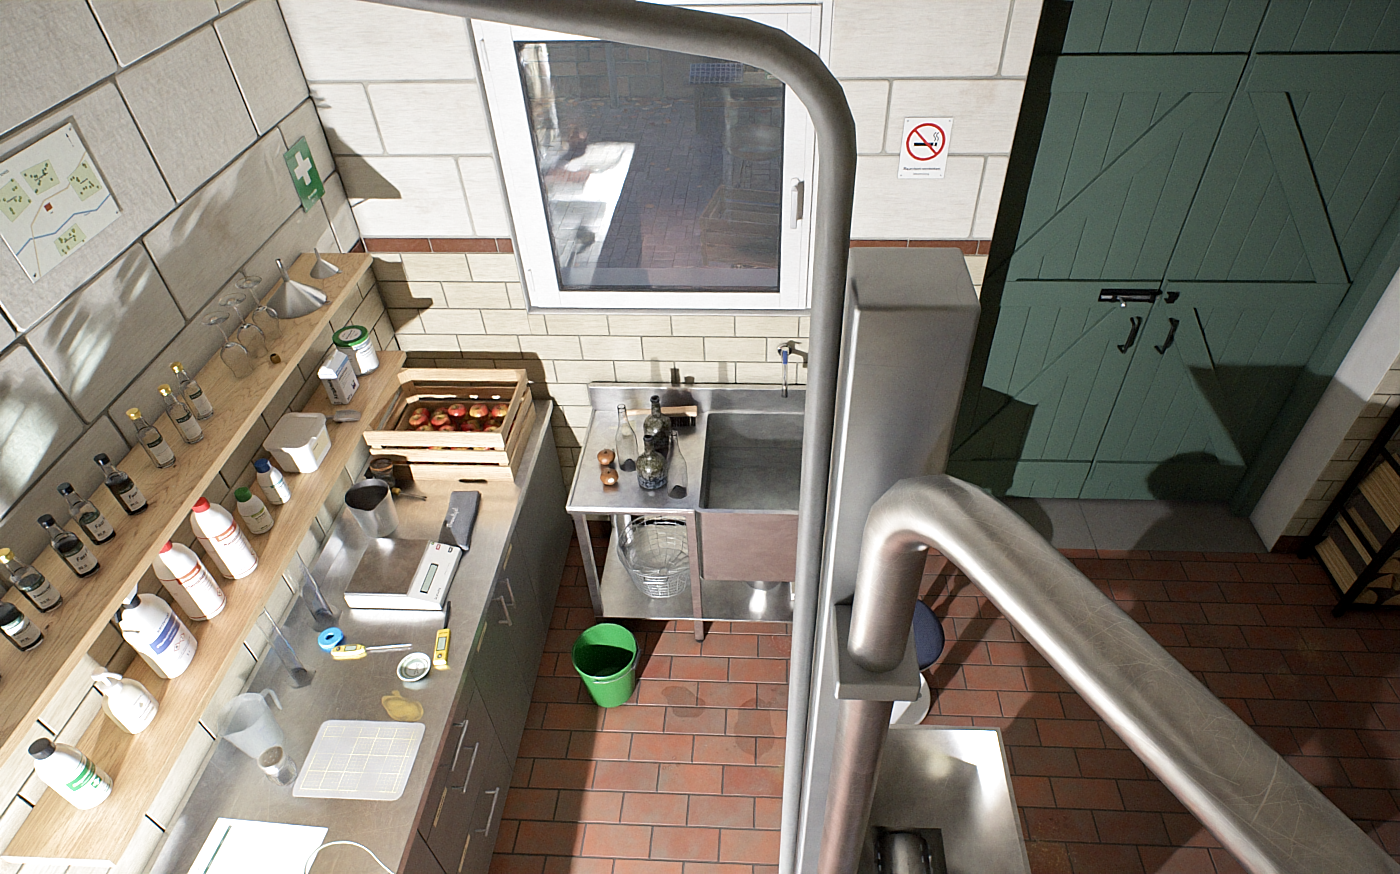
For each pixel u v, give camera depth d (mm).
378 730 2309
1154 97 2822
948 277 472
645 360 3293
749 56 391
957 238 2869
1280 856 299
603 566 3897
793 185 2790
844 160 423
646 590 3561
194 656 1933
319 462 2410
